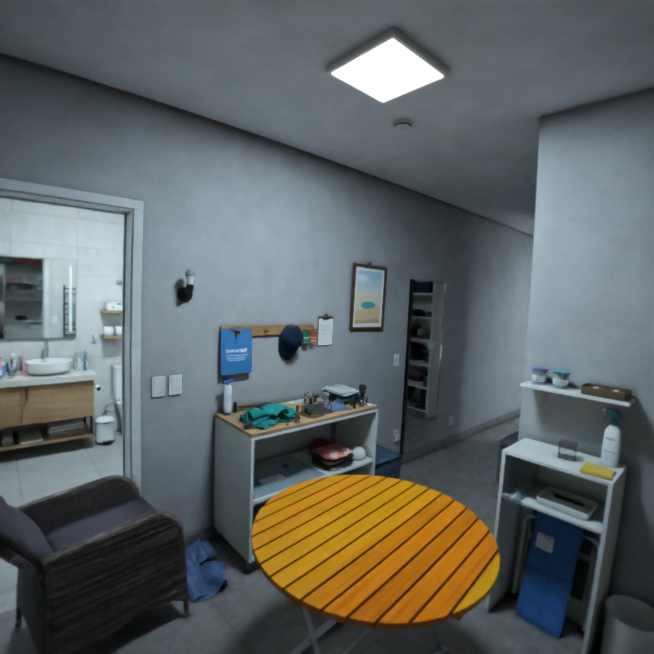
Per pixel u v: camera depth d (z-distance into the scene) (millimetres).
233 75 1854
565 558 1921
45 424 4003
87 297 4190
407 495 1895
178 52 1671
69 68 1792
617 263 1848
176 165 2260
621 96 1807
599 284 1909
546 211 2093
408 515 1713
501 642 1835
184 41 1592
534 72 1691
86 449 3917
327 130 2461
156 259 2231
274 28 1500
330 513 1706
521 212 4344
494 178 3225
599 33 1392
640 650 1555
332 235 3114
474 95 1933
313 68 1774
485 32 1454
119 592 1645
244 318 2648
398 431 3888
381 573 1329
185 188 2308
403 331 3825
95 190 1991
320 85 1922
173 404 2364
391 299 3664
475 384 4907
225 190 2480
